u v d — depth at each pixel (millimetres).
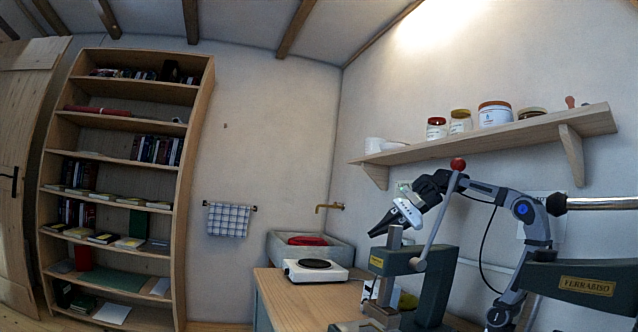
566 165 443
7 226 593
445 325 535
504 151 636
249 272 1600
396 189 1122
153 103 1446
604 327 210
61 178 1050
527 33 528
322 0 1182
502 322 380
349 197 1544
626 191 276
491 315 413
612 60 283
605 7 236
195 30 1395
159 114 1460
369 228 1273
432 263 527
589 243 344
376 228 737
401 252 498
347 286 961
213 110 1610
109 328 924
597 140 360
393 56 1290
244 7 1251
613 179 313
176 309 1069
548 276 237
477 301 599
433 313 530
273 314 637
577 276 195
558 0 380
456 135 630
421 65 1053
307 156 1828
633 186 259
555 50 448
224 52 1658
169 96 1343
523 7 515
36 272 924
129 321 1008
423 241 898
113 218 1285
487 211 663
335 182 1780
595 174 362
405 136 1120
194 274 1461
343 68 1970
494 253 603
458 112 689
